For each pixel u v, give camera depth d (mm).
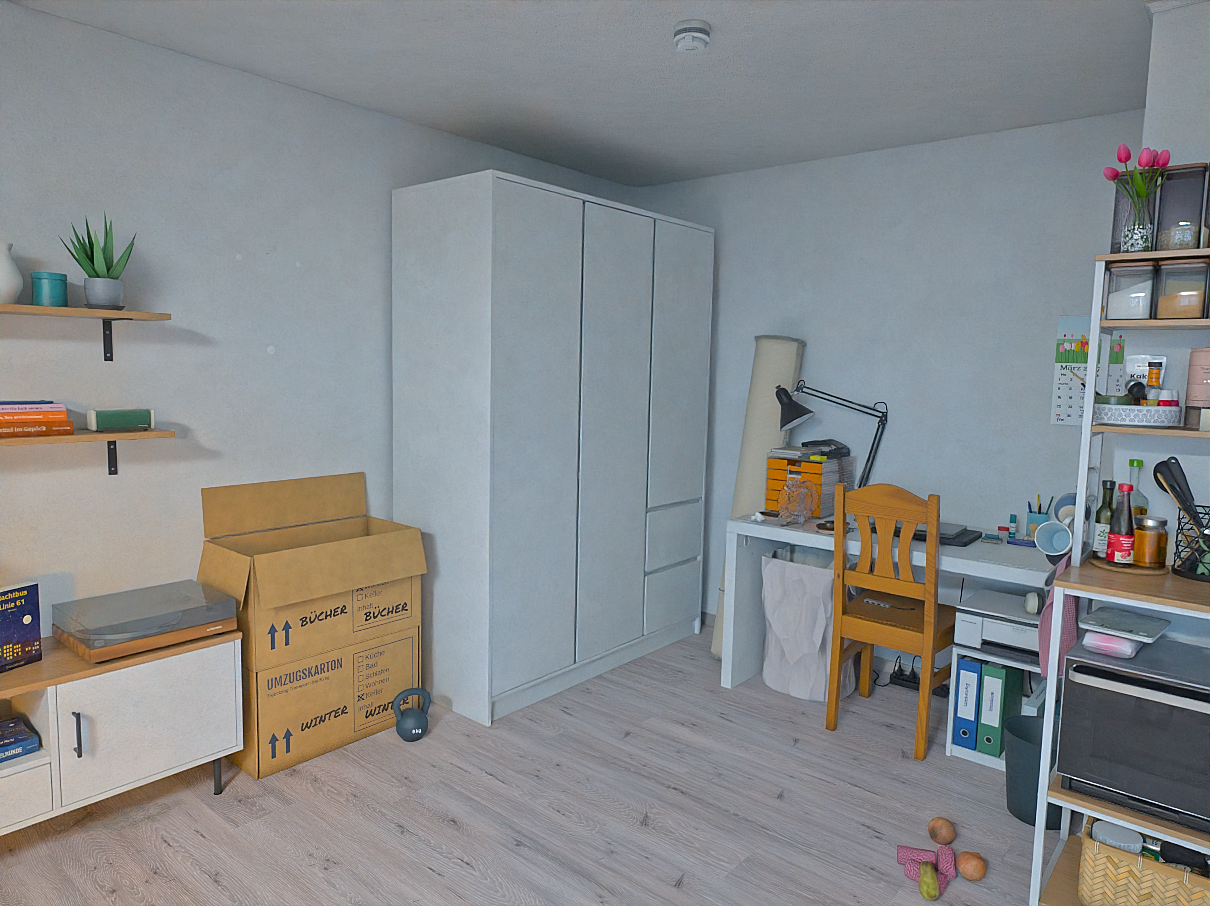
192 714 2376
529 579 3112
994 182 3233
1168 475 2053
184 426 2682
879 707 3255
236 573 2552
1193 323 1876
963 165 3304
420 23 2306
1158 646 2010
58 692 2102
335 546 2726
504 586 3012
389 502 3336
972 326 3320
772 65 2565
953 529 3058
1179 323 1893
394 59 2588
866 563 2915
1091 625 1963
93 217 2429
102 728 2191
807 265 3778
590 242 3224
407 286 3153
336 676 2776
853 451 3687
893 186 3495
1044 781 1971
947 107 2933
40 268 2337
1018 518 3252
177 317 2637
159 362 2606
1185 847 1977
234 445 2817
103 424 2360
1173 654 1954
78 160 2387
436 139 3368
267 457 2913
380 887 2076
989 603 2858
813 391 3797
